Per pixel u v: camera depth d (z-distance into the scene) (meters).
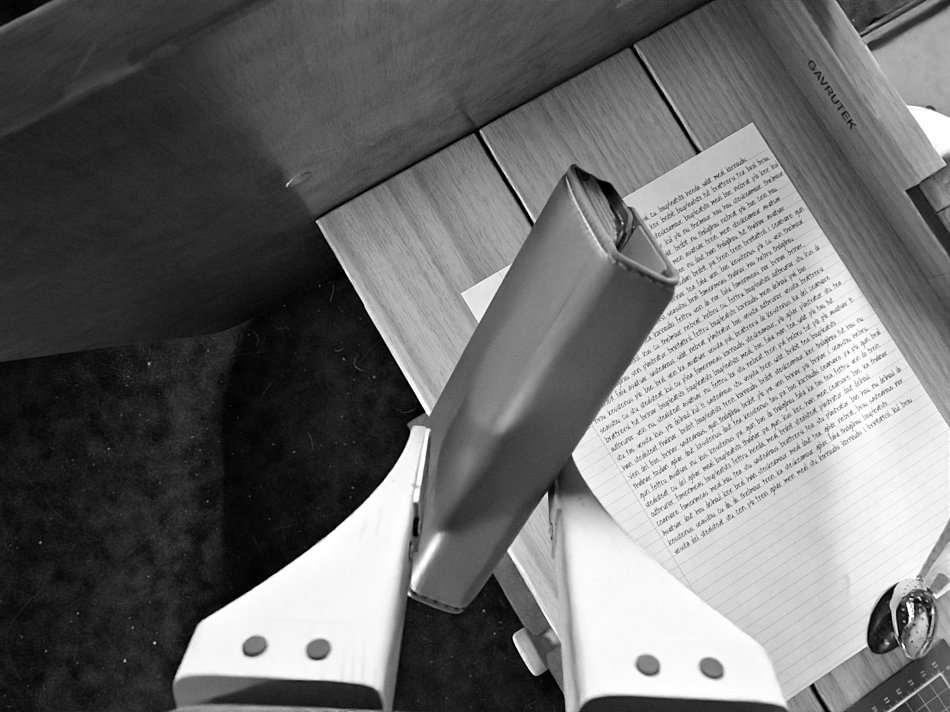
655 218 0.524
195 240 0.378
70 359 1.032
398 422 1.046
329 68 0.244
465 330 0.509
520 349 0.180
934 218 0.500
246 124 0.252
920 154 0.485
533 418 0.173
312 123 0.293
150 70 0.178
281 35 0.199
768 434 0.512
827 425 0.515
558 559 0.177
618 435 0.507
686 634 0.142
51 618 0.997
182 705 0.135
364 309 1.060
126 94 0.183
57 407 1.025
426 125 0.418
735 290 0.521
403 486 0.182
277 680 0.131
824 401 0.516
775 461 0.510
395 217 0.515
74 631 0.997
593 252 0.163
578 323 0.163
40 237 0.248
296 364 1.047
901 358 0.522
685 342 0.516
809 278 0.525
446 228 0.516
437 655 1.017
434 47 0.285
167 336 0.698
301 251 0.640
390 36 0.247
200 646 0.136
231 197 0.335
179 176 0.266
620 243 0.200
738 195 0.528
